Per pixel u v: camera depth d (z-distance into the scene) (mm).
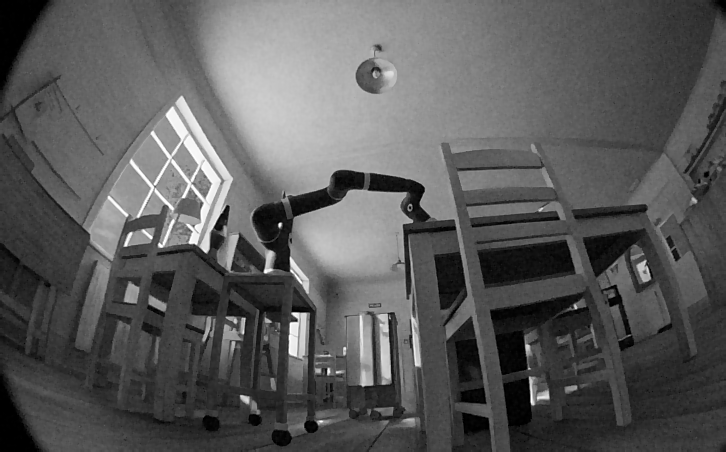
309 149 3059
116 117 1124
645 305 3577
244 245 2780
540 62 2093
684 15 837
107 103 1006
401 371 5251
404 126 2864
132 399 718
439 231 907
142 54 1214
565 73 2145
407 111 2697
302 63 2147
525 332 1334
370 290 6408
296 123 2731
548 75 2207
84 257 912
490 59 2145
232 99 2348
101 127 1000
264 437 787
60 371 436
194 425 699
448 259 1085
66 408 208
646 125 2485
